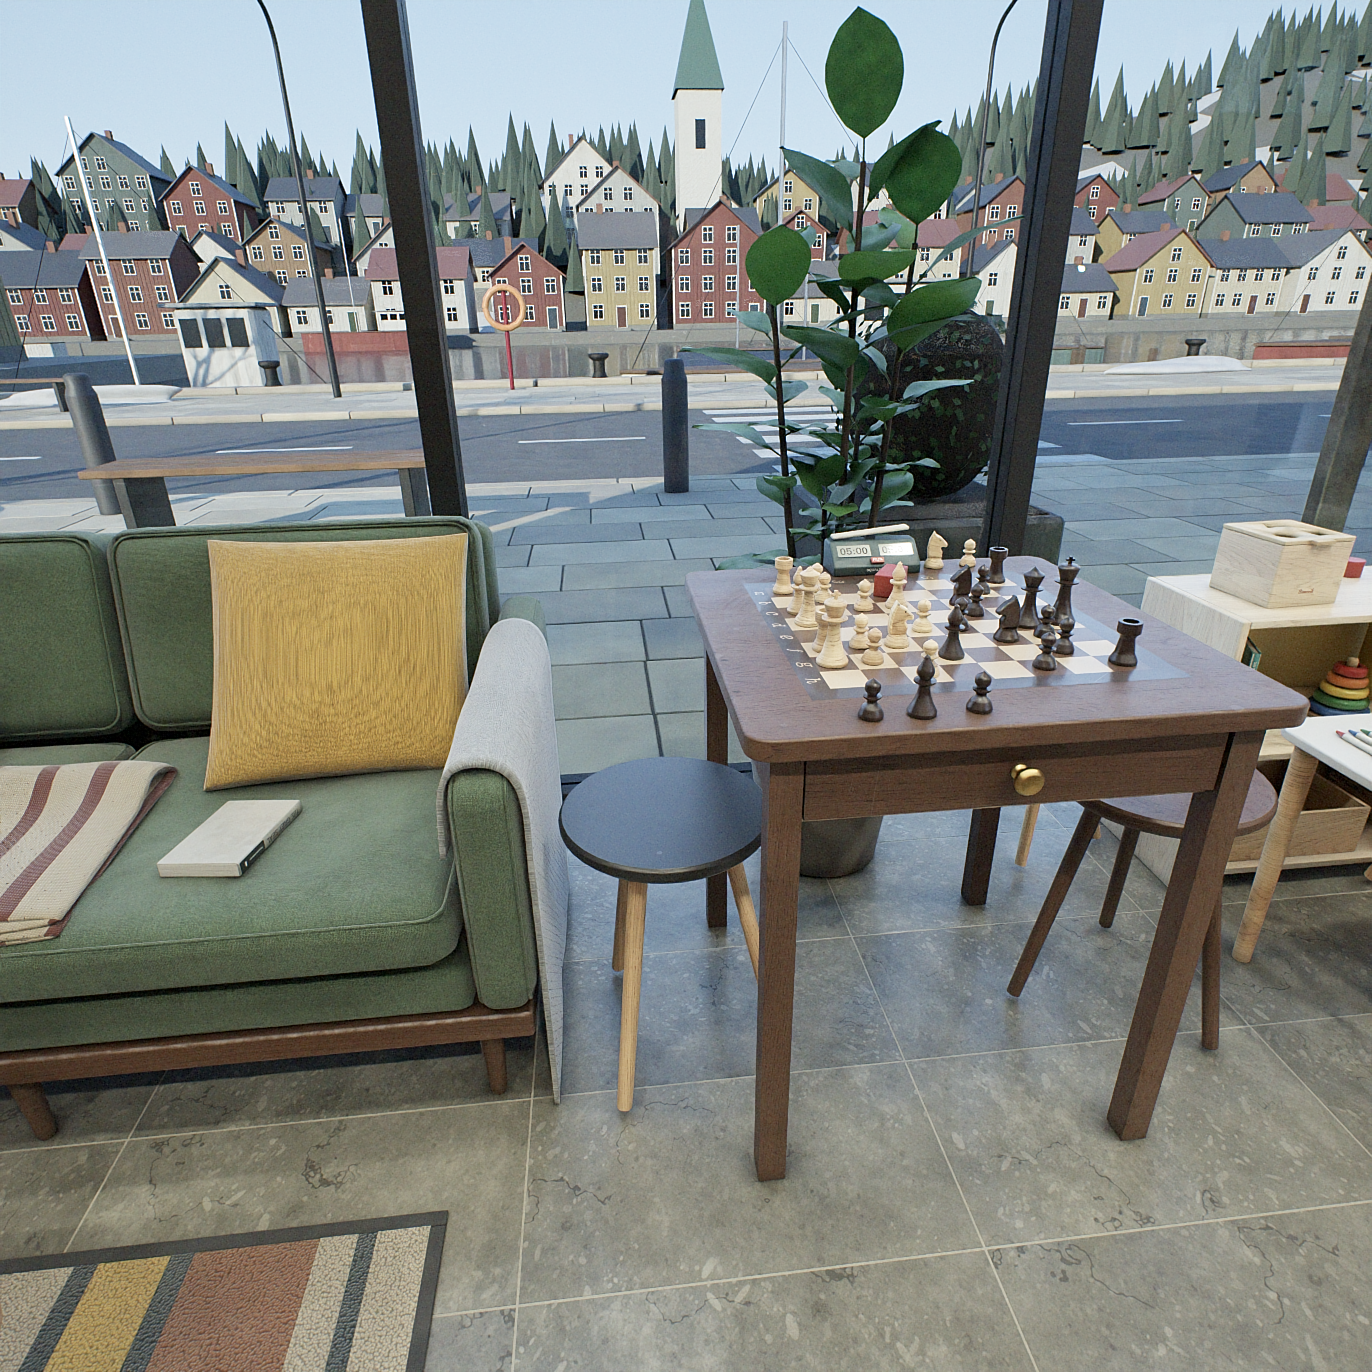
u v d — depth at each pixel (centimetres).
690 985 152.5
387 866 117.5
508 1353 98.6
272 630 138.2
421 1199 116.2
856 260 133.0
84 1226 113.6
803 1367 96.8
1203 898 104.7
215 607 140.2
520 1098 131.0
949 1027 142.5
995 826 164.0
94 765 132.6
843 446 154.4
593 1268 107.3
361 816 129.1
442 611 144.9
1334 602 158.5
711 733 149.1
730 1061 136.8
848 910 170.9
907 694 95.4
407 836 123.8
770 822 93.3
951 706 92.3
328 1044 117.2
